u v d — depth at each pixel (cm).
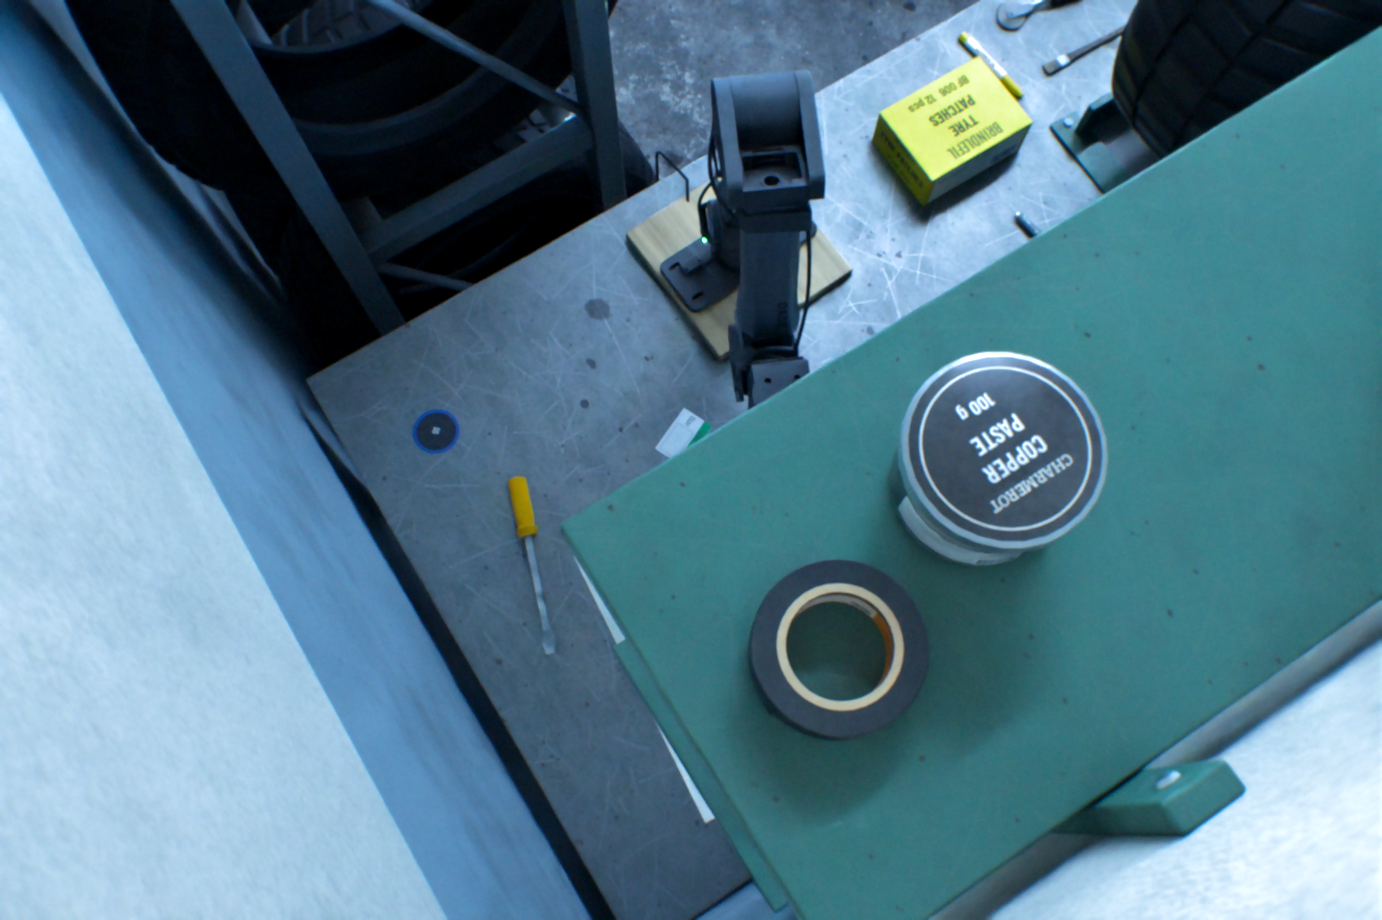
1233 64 107.1
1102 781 42.0
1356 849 26.1
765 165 107.1
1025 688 42.9
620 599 43.8
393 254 158.3
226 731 48.5
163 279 101.1
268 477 93.8
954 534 39.9
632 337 142.7
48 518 43.3
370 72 162.1
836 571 42.2
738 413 140.0
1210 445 45.5
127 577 47.8
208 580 59.2
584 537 44.4
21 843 29.0
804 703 40.8
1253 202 48.5
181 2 104.3
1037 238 48.0
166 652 47.1
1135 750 42.3
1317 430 45.7
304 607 77.9
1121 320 47.0
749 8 259.8
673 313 143.6
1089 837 44.0
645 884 125.1
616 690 130.8
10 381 48.1
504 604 133.5
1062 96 152.4
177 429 72.4
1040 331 46.9
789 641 43.4
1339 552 44.3
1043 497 39.9
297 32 175.6
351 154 146.1
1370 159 49.1
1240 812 34.6
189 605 53.7
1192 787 36.1
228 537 68.8
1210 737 47.3
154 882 34.6
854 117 151.4
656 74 255.0
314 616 79.3
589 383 141.1
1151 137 124.1
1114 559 44.3
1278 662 43.2
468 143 155.6
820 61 256.0
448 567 134.7
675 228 145.1
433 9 159.0
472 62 163.6
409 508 136.7
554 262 145.5
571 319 143.4
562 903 113.2
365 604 103.7
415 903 61.3
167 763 40.6
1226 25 105.3
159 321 87.8
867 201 148.0
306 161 131.7
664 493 44.9
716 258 142.9
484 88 151.4
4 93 81.8
